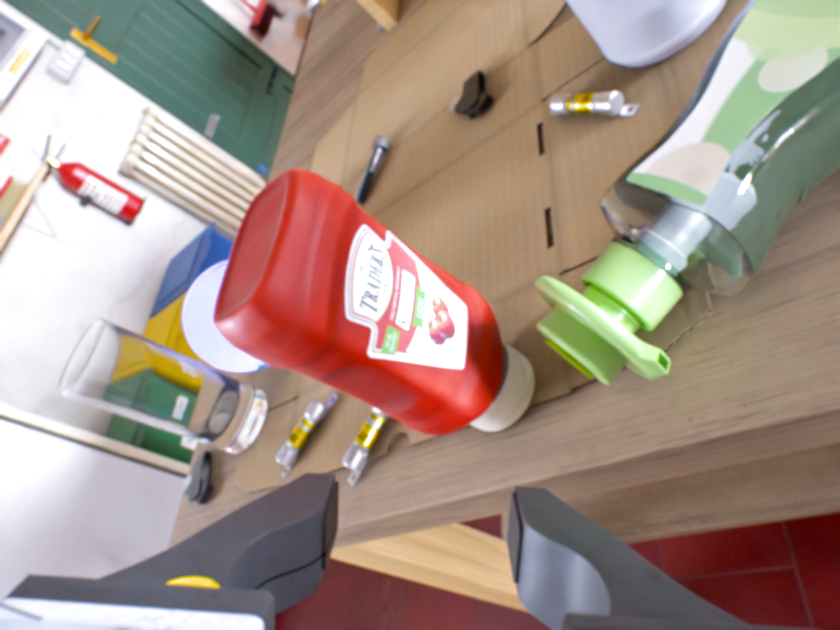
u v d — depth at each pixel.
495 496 0.327
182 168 2.625
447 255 0.440
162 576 0.118
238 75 3.312
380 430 0.396
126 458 1.594
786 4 0.259
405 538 0.643
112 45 2.739
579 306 0.243
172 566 0.121
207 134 2.922
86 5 2.740
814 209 0.264
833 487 0.607
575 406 0.306
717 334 0.270
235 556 0.126
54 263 2.188
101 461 1.498
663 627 0.097
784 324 0.251
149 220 2.542
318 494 0.155
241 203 2.791
